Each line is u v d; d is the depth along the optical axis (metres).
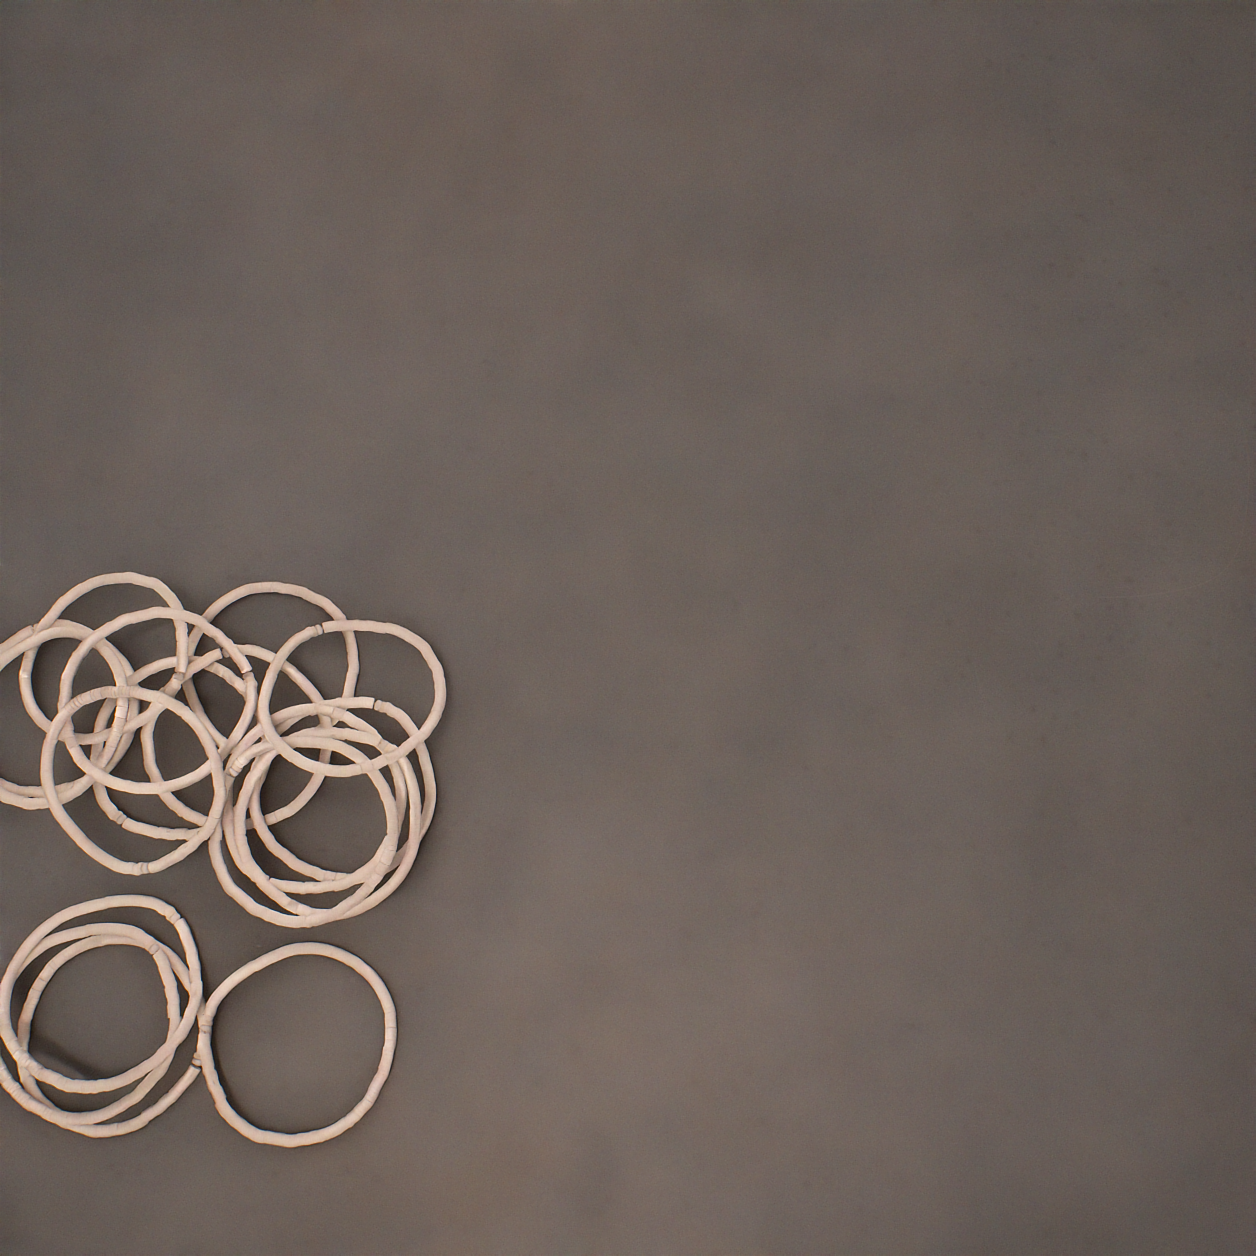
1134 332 0.503
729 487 0.487
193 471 0.492
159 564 0.482
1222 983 0.435
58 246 0.520
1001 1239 0.414
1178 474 0.486
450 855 0.451
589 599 0.476
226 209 0.523
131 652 0.472
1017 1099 0.426
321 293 0.512
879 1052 0.431
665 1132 0.425
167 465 0.493
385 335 0.507
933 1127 0.424
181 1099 0.430
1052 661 0.467
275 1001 0.438
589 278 0.512
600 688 0.466
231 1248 0.417
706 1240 0.416
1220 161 0.523
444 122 0.533
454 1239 0.417
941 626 0.471
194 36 0.547
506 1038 0.433
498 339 0.506
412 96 0.537
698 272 0.513
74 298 0.513
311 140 0.532
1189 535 0.479
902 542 0.480
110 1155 0.425
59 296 0.513
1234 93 0.532
